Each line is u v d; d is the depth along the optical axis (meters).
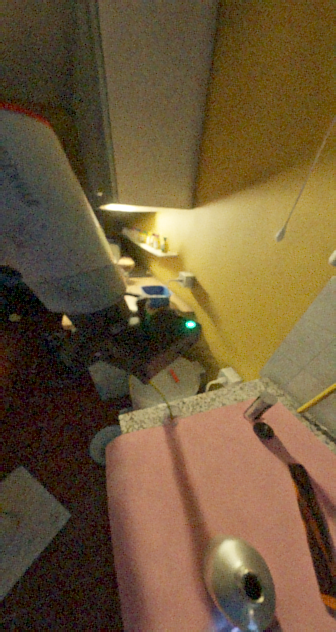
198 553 0.276
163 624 0.226
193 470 0.367
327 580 0.259
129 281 1.321
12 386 1.425
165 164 0.669
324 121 0.340
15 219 0.111
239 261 0.612
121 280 0.173
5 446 1.063
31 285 0.146
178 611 0.233
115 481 0.365
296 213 0.419
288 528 0.303
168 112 0.583
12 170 0.099
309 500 0.333
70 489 0.912
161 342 0.140
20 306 2.284
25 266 0.131
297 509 0.324
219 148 0.585
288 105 0.387
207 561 0.247
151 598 0.242
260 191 0.488
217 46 0.511
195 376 0.886
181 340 0.144
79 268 0.138
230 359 0.784
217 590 0.214
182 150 0.657
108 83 0.511
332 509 0.326
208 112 0.594
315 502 0.330
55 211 0.116
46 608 0.636
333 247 0.369
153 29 0.475
